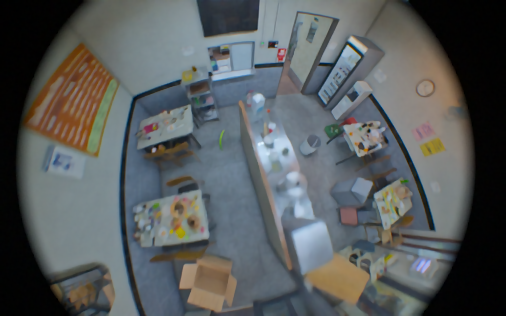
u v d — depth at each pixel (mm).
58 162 654
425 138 1262
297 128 2943
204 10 1093
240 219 2313
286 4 1200
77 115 874
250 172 2598
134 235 1358
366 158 2237
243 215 2337
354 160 2700
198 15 1172
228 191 2477
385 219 1571
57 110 640
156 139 2012
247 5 1137
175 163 2464
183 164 2643
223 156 2703
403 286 866
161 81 1941
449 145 900
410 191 1623
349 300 1038
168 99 2374
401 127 1659
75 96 830
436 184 1157
